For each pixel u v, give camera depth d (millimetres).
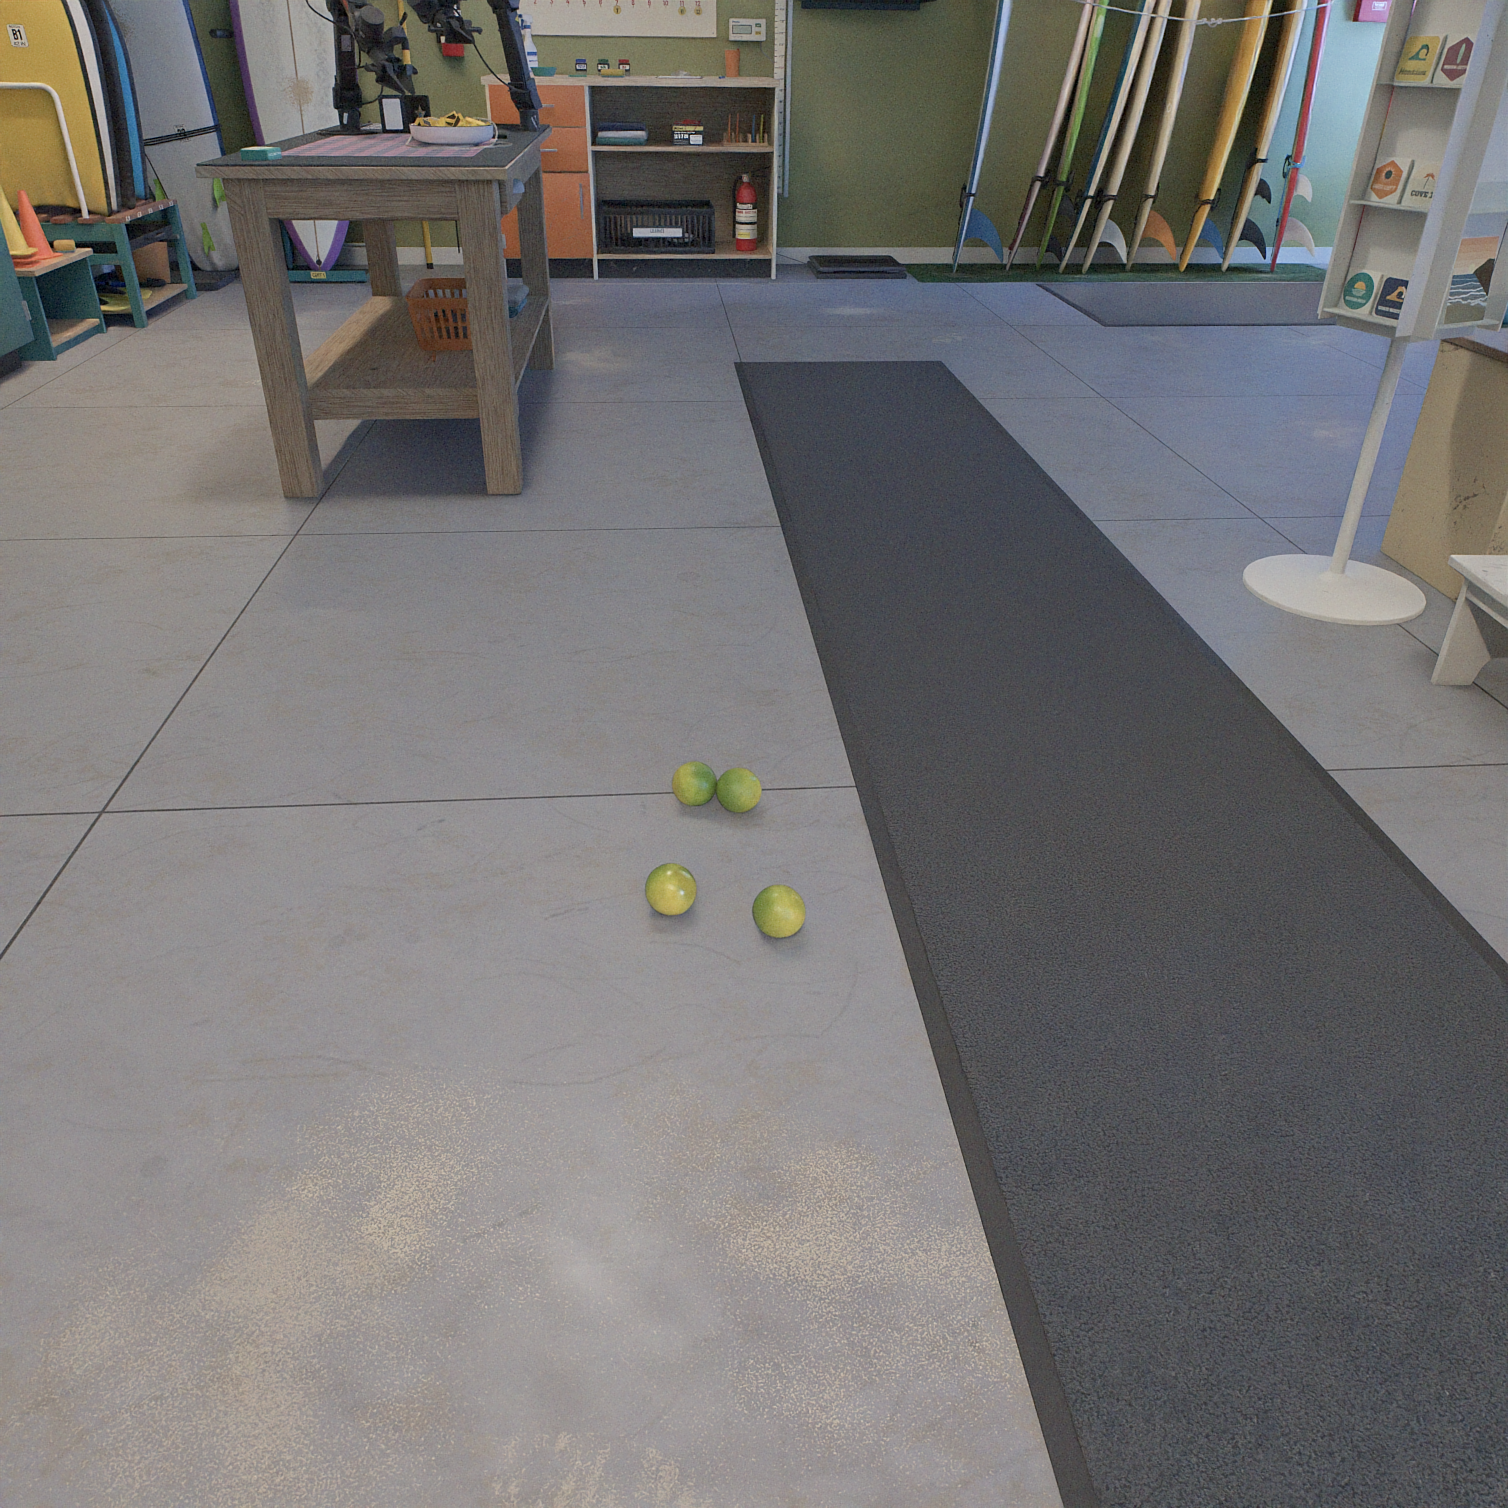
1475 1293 1164
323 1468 1014
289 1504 989
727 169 6302
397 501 3135
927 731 2106
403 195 2810
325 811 1875
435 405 3147
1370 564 2827
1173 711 2180
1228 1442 1037
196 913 1654
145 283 5345
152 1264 1181
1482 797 1948
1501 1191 1269
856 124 6270
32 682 2237
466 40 3297
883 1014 1497
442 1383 1079
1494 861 1794
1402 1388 1081
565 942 1609
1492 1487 1007
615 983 1540
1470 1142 1326
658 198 6345
